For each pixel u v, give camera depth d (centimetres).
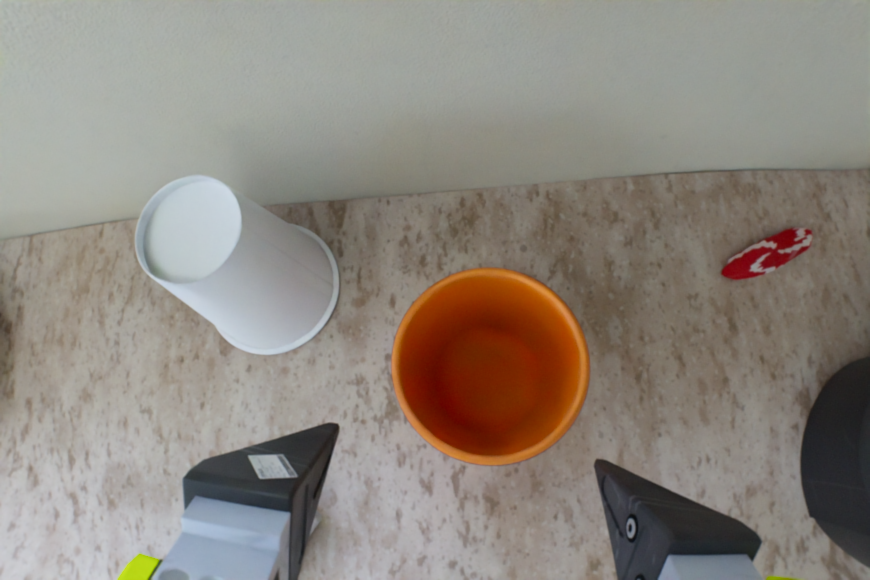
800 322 26.2
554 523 25.2
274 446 14.2
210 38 17.5
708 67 19.9
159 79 19.3
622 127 24.5
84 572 26.5
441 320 23.7
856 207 27.4
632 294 27.6
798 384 25.5
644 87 21.4
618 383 26.5
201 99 20.9
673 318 27.0
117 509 27.3
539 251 28.7
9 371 30.2
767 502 24.2
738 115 23.3
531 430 22.6
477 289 21.6
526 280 19.5
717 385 26.0
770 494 24.3
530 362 26.3
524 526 25.3
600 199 29.1
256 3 16.1
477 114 23.0
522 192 29.6
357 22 17.4
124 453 28.1
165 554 26.5
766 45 18.2
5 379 30.1
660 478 25.2
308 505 13.4
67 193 27.6
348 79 20.4
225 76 19.7
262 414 27.9
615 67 20.2
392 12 17.1
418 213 29.9
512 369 26.7
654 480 25.2
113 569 26.4
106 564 26.5
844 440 21.0
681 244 28.0
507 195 29.7
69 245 31.9
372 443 27.0
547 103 22.4
